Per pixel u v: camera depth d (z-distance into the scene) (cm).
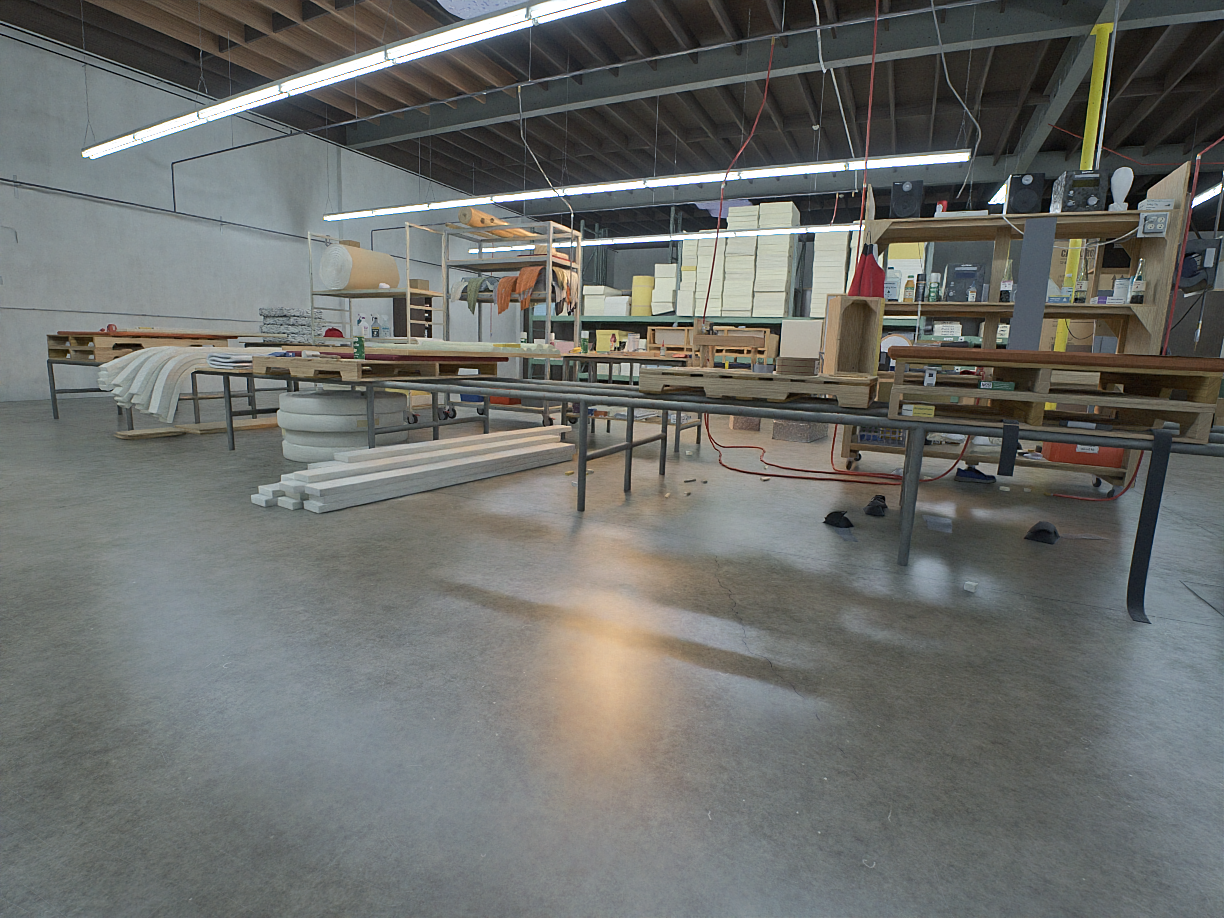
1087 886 89.7
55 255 737.5
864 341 367.0
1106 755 122.0
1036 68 750.1
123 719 122.1
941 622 186.5
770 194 1321.6
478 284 633.9
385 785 108.0
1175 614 196.6
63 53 714.1
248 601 182.8
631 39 743.3
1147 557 198.7
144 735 117.6
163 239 849.9
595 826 100.7
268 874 87.8
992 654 166.1
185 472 357.6
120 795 101.2
